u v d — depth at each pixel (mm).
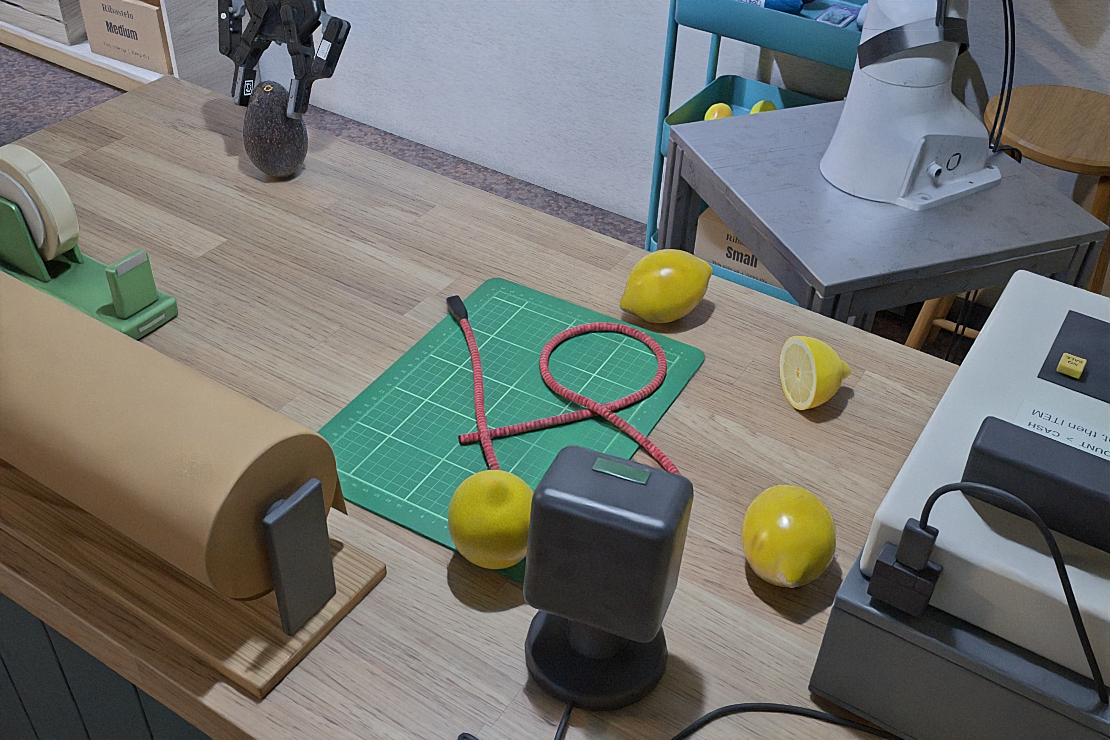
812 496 747
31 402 682
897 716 655
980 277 1275
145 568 736
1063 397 692
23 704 991
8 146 933
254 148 1119
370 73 3127
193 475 630
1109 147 1880
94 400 669
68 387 678
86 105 3269
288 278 1022
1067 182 2227
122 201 1116
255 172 1171
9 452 702
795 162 1399
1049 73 2138
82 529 760
